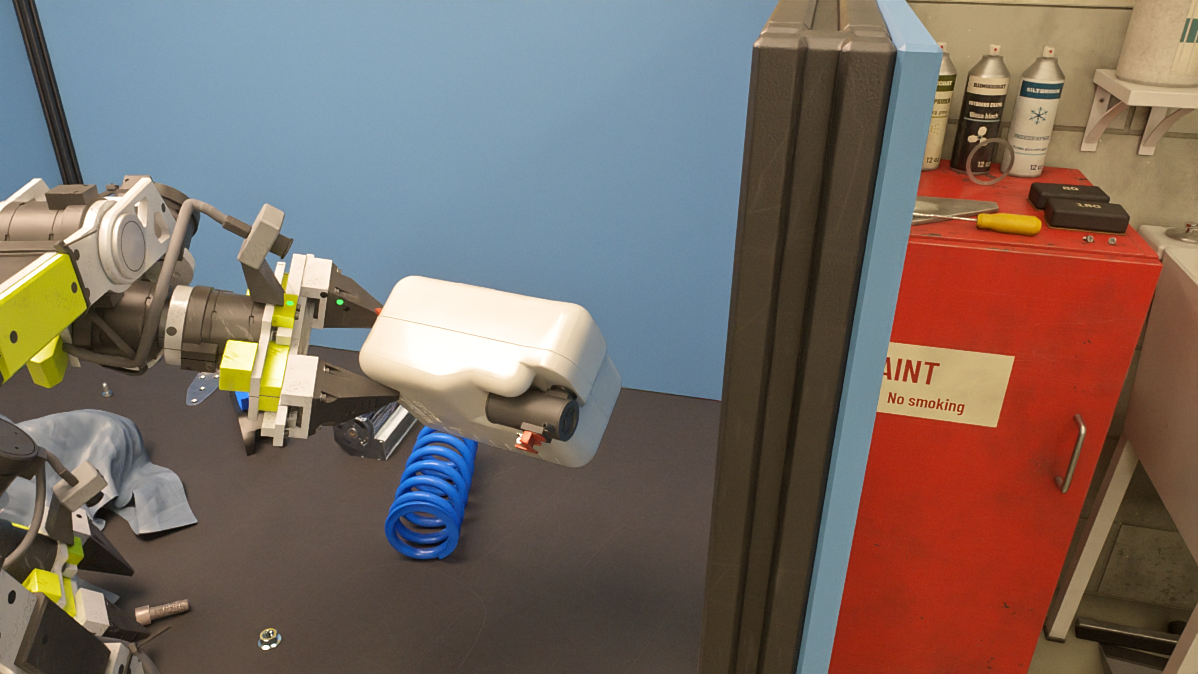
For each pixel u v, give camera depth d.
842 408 0.144
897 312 1.232
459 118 1.124
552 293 1.204
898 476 1.348
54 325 0.457
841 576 0.159
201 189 1.275
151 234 0.569
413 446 1.104
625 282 1.169
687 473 1.058
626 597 0.867
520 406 0.587
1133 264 1.124
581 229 1.150
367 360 0.627
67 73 1.244
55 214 0.512
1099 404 1.218
